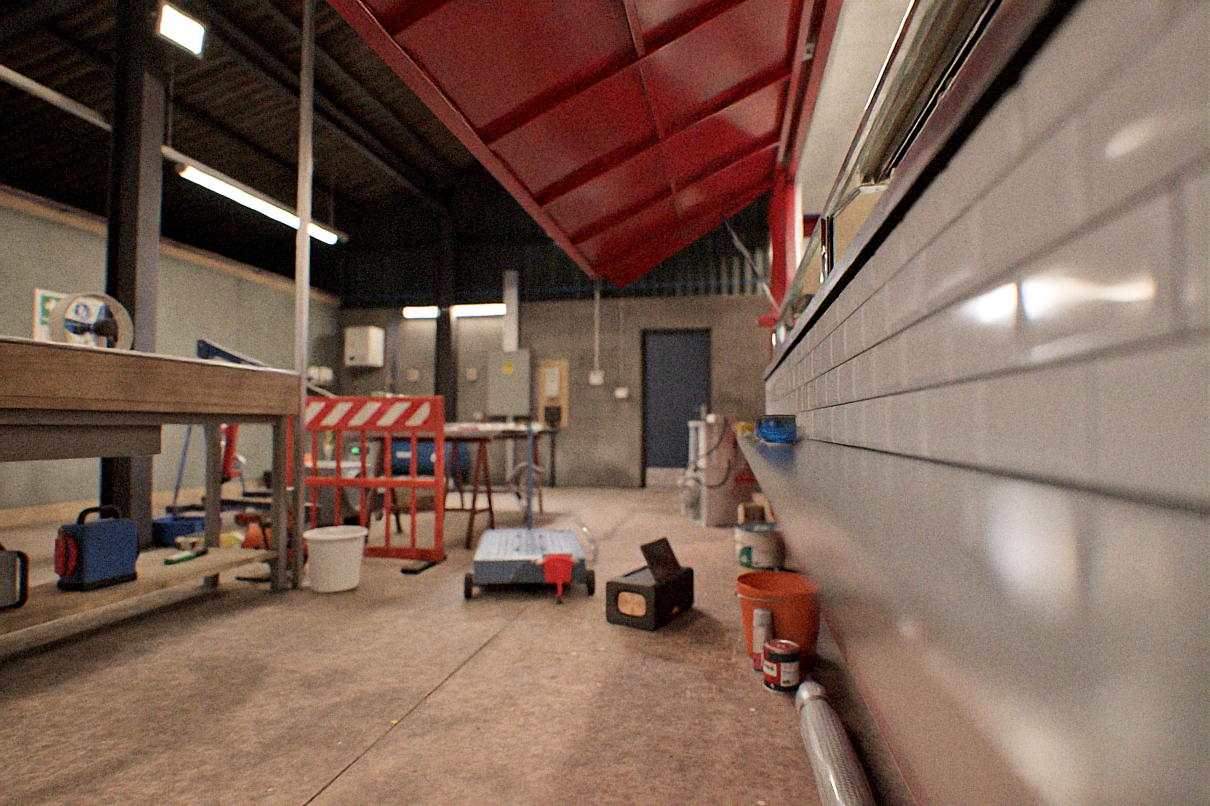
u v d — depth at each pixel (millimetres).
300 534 3067
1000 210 471
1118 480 330
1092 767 66
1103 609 124
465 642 2288
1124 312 321
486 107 1955
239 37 5015
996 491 349
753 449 1002
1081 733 73
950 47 888
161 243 5925
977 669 95
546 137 2258
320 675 1973
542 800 1319
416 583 3137
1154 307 299
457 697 1822
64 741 1531
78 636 2298
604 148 2510
